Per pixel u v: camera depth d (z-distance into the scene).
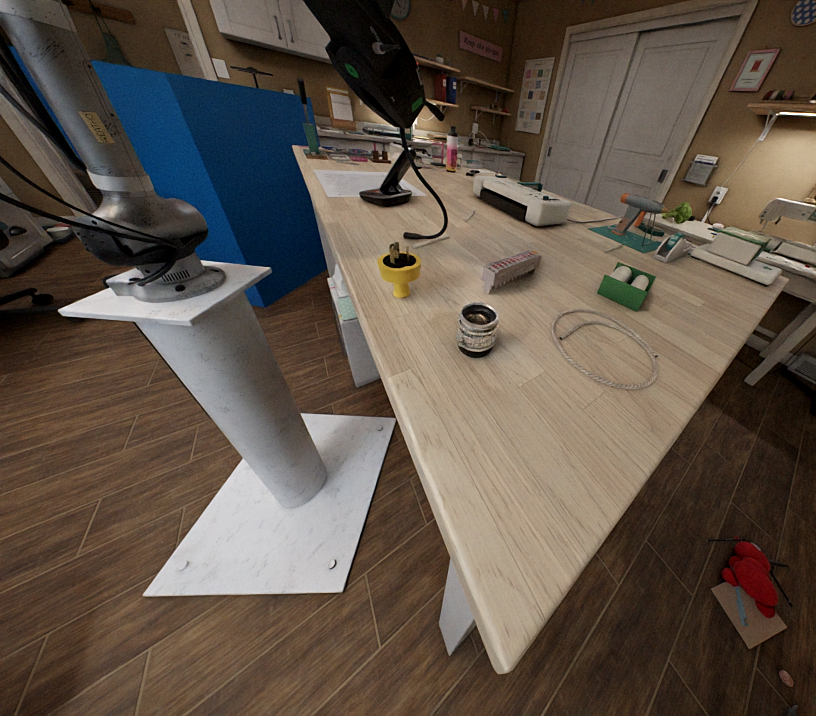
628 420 0.252
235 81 2.075
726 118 1.792
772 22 1.547
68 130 0.298
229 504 0.790
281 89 2.241
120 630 0.595
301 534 0.758
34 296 1.309
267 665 0.585
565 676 0.629
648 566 0.818
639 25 2.085
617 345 0.347
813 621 0.768
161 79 0.968
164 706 0.531
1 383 0.993
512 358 0.299
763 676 0.671
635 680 0.638
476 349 0.280
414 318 0.334
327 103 2.458
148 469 0.842
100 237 0.330
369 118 2.705
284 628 0.628
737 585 0.785
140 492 0.793
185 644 0.592
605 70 2.381
